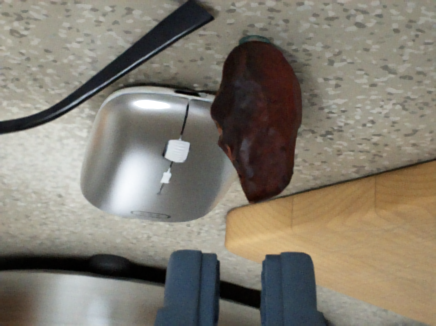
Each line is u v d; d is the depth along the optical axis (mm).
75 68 321
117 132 327
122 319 499
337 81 317
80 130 368
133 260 530
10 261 552
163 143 327
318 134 357
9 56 315
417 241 408
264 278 219
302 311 200
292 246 426
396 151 366
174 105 317
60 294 500
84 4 282
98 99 342
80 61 316
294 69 311
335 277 468
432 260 432
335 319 629
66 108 276
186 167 340
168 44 272
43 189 433
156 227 473
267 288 208
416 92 320
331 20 281
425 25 279
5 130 281
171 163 343
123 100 319
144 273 554
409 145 360
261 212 423
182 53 306
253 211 427
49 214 466
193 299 204
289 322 197
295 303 203
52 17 290
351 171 388
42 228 488
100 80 275
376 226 393
